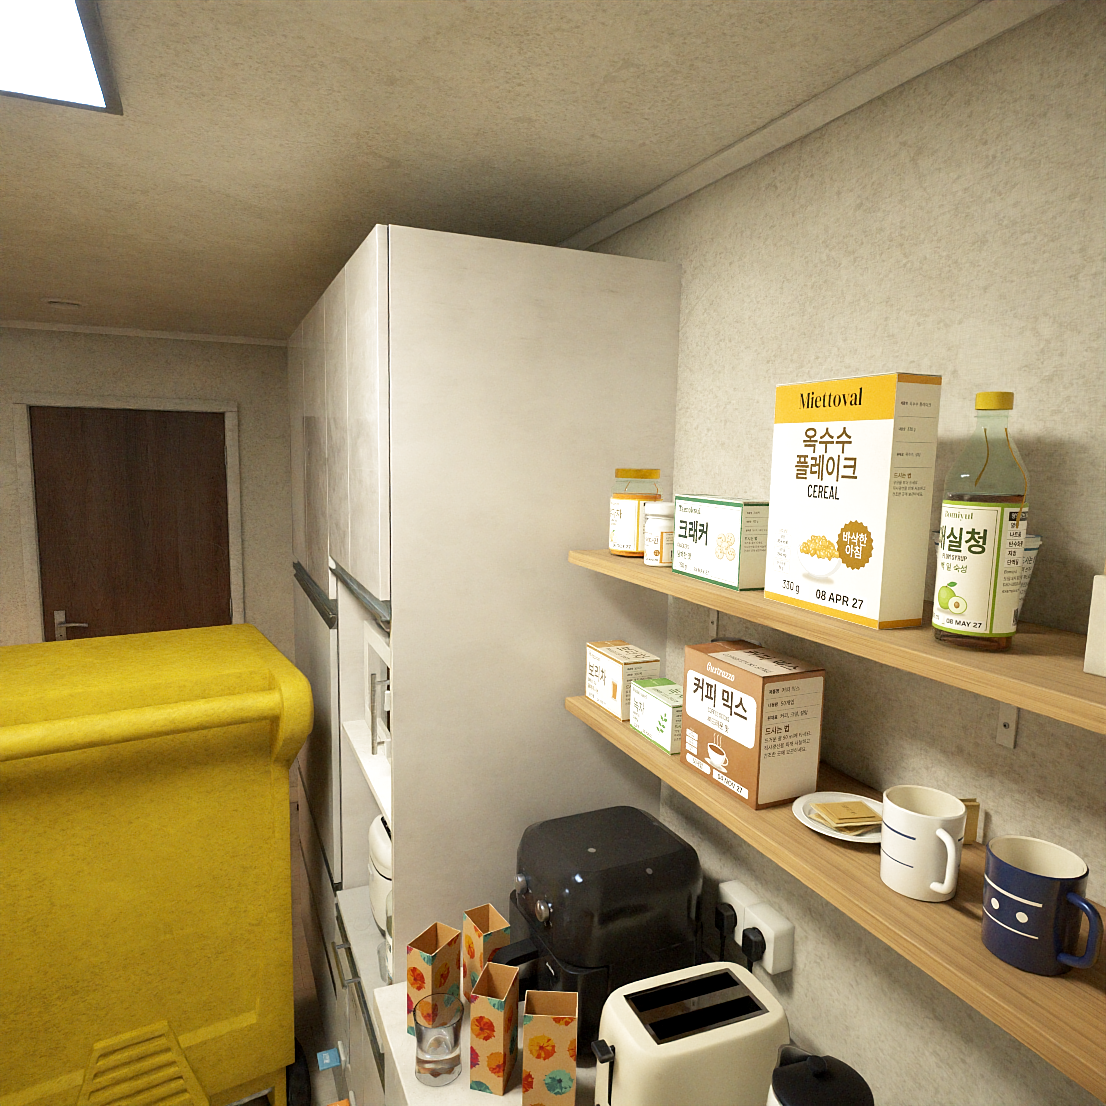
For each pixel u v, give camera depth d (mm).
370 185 1533
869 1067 1127
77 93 1101
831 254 1139
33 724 1592
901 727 1053
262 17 940
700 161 1372
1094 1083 597
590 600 1507
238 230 1873
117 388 3527
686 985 1179
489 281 1346
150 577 3682
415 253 1290
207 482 3728
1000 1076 936
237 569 3818
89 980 1805
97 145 1356
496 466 1395
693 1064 1043
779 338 1248
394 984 1441
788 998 1284
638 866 1286
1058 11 830
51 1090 1781
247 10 926
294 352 2447
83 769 1737
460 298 1330
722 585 1073
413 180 1500
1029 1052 901
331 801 2013
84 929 1784
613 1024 1102
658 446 1523
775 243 1249
